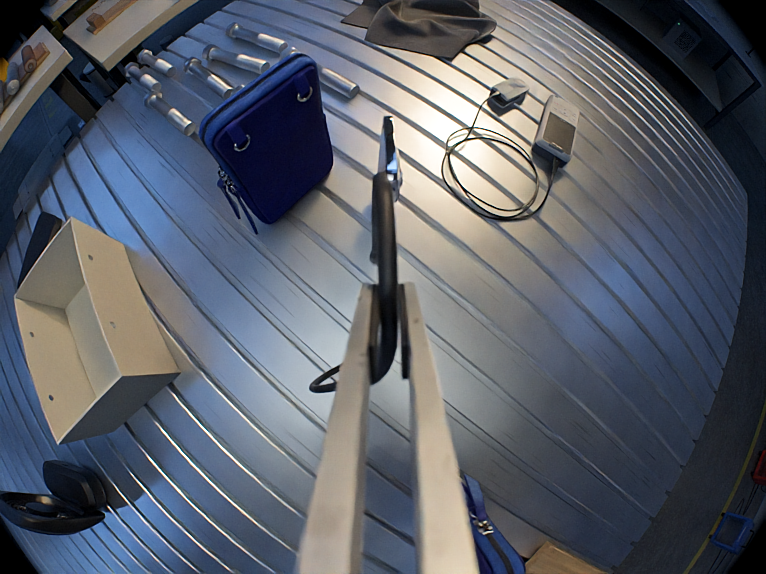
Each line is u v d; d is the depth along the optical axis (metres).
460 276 0.356
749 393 1.080
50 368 0.246
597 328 0.351
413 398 0.067
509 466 0.318
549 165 0.391
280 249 0.355
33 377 0.210
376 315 0.095
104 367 0.316
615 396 0.335
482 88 0.413
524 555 0.293
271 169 0.270
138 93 0.404
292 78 0.203
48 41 0.302
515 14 0.469
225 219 0.362
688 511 0.946
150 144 0.382
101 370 0.315
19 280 0.312
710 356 0.348
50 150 1.005
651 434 0.325
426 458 0.052
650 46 1.641
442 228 0.369
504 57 0.434
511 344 0.356
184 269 0.347
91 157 0.391
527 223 0.372
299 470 0.311
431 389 0.067
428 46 0.424
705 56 1.453
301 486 0.307
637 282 0.372
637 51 1.578
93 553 0.252
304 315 0.343
